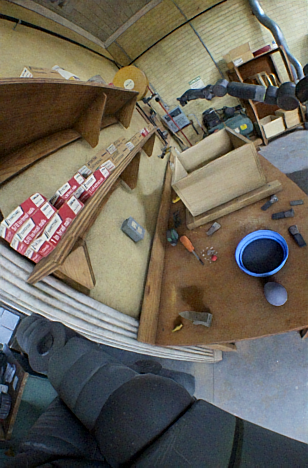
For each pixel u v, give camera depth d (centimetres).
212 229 72.2
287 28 113.7
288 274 41.0
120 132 103.6
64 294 38.1
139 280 67.8
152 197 107.7
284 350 81.1
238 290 48.7
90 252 52.2
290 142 203.9
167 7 123.0
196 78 210.7
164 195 114.0
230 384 86.9
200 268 64.4
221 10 117.8
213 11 121.1
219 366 100.2
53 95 28.9
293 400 57.8
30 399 83.6
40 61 51.6
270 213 58.3
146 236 84.7
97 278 50.8
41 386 97.2
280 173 66.9
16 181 36.0
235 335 40.3
